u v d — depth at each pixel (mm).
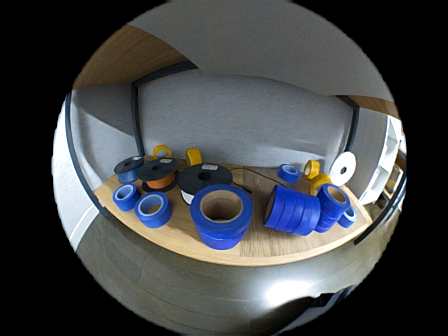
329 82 157
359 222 166
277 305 87
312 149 520
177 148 625
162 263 215
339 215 165
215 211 254
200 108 493
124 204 219
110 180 332
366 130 250
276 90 403
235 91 434
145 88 426
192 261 254
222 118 511
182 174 357
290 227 186
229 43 123
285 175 454
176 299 101
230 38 104
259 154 585
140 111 509
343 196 191
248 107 468
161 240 190
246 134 539
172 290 130
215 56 186
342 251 180
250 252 191
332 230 198
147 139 614
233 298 139
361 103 190
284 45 95
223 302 123
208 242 173
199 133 564
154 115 524
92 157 243
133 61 150
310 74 174
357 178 355
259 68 245
